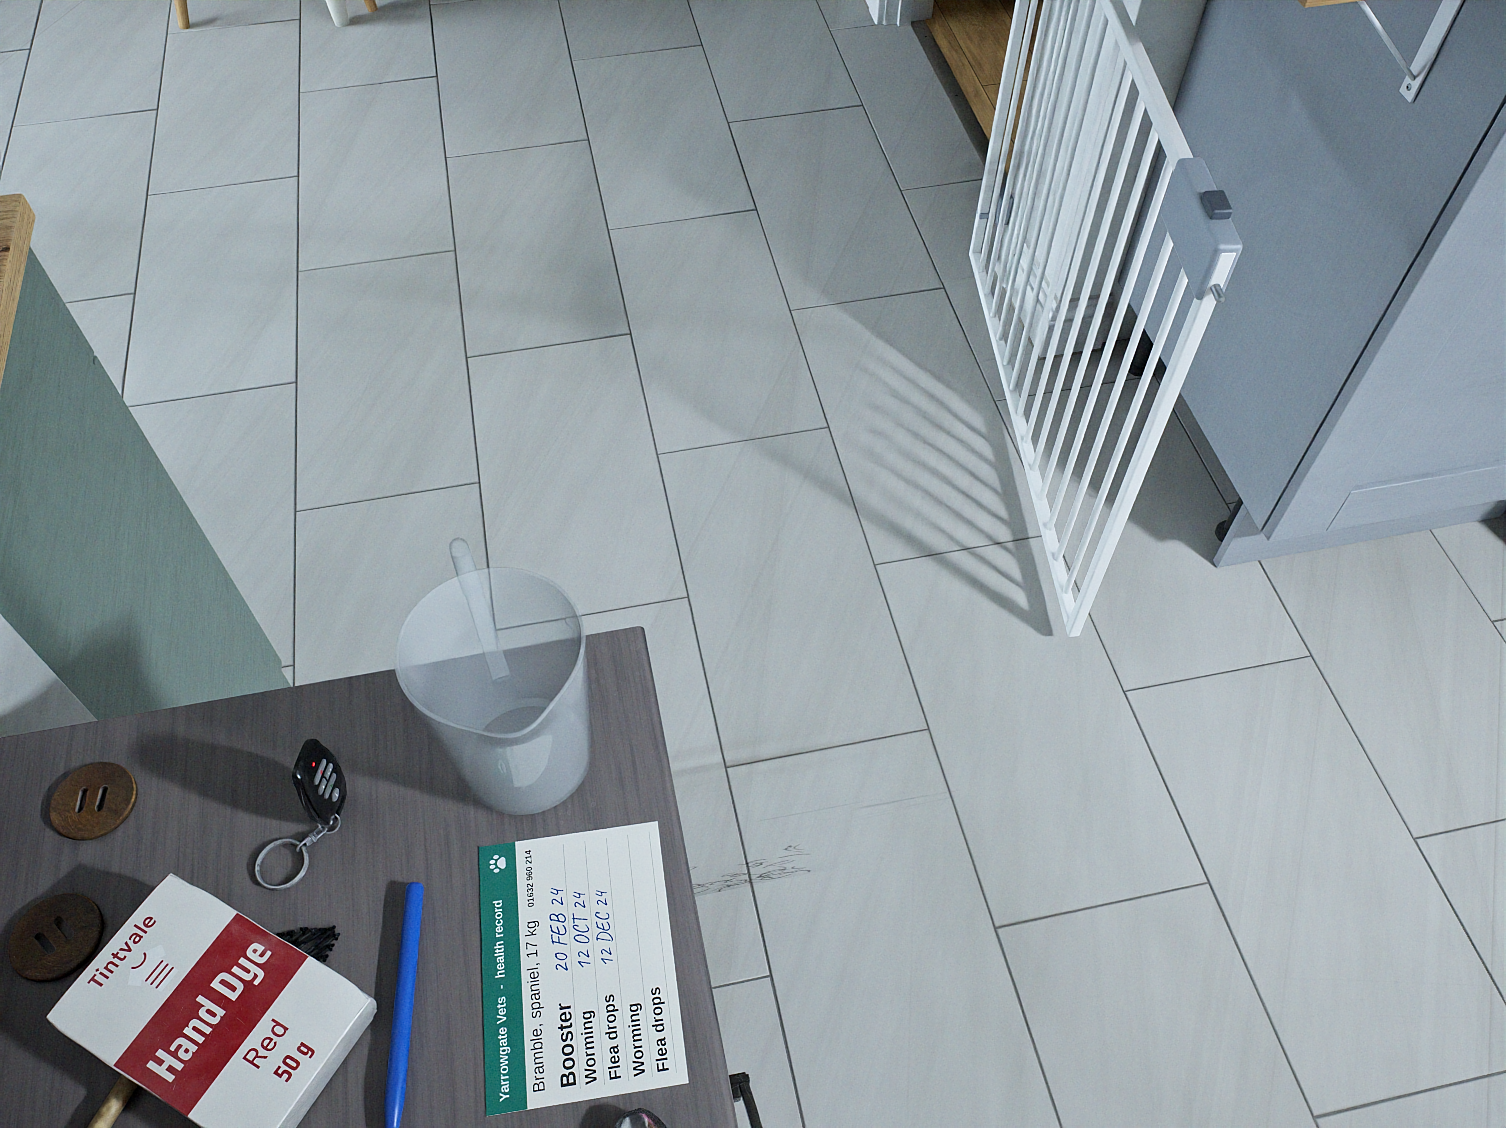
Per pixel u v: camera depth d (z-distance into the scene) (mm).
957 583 1927
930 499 2026
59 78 2728
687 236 2414
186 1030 616
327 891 696
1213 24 1695
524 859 707
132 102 2674
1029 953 1586
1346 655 1850
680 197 2484
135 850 711
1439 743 1763
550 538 1978
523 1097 632
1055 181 2059
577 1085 635
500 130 2616
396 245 2398
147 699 1227
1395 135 1376
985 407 2147
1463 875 1647
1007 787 1722
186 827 719
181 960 634
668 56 2779
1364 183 1441
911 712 1792
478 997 662
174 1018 619
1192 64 1765
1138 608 1899
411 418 2130
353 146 2583
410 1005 652
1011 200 2203
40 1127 624
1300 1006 1546
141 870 704
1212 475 2057
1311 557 1957
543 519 2001
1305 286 1589
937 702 1802
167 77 2729
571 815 724
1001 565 1948
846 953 1585
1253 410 1760
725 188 2501
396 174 2528
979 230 2263
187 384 2178
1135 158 1907
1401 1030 1529
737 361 2212
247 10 2889
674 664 1840
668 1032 651
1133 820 1693
